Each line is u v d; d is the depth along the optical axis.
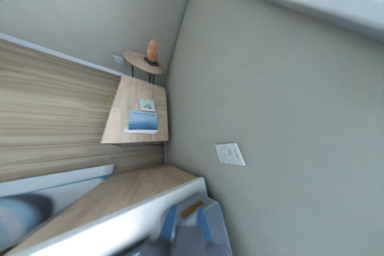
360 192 0.098
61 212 0.229
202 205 0.215
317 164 0.124
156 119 0.724
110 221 0.168
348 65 0.109
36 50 0.819
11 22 0.655
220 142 0.286
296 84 0.146
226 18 0.297
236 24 0.260
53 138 0.635
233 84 0.256
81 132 0.730
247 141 0.211
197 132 0.418
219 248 0.083
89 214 0.205
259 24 0.203
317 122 0.126
